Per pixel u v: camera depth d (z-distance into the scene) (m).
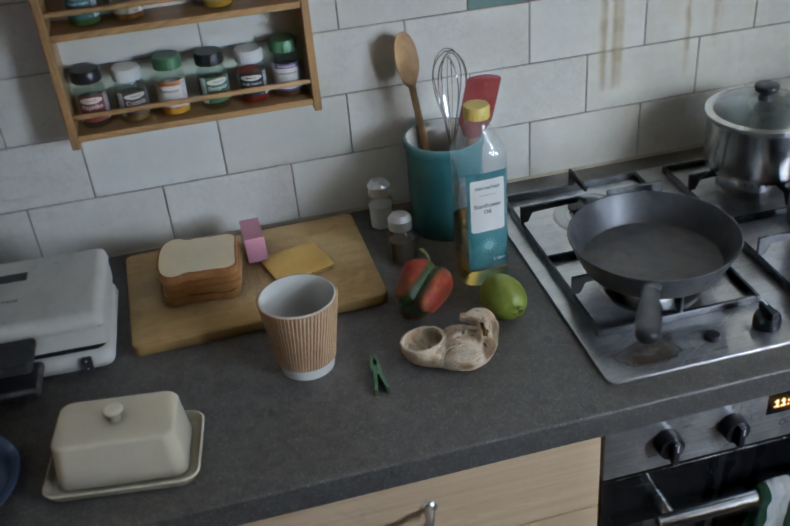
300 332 1.216
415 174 1.495
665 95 1.688
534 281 1.437
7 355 1.219
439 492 1.232
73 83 1.363
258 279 1.449
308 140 1.549
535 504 1.295
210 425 1.214
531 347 1.309
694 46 1.651
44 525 1.092
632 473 1.324
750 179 1.538
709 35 1.649
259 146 1.532
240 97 1.464
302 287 1.290
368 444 1.171
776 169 1.521
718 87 1.708
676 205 1.445
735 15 1.641
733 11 1.636
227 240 1.445
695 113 1.724
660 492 1.342
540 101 1.626
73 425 1.126
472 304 1.398
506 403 1.218
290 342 1.228
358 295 1.400
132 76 1.372
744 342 1.285
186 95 1.413
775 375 1.241
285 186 1.581
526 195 1.624
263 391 1.263
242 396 1.257
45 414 1.249
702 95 1.708
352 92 1.530
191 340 1.346
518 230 1.549
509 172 1.683
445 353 1.254
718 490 1.387
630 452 1.292
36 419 1.242
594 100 1.654
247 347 1.343
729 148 1.532
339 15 1.455
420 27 1.500
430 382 1.260
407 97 1.556
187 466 1.142
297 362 1.253
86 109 1.377
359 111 1.547
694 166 1.688
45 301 1.282
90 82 1.360
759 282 1.395
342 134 1.560
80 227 1.522
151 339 1.340
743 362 1.259
